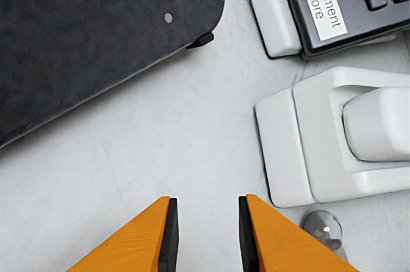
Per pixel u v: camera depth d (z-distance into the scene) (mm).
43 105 167
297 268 80
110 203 208
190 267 226
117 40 189
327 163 230
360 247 310
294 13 287
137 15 196
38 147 194
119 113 222
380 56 384
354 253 305
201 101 255
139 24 197
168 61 247
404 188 239
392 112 209
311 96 237
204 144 249
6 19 157
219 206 245
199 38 224
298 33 293
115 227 207
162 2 206
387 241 330
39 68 165
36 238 186
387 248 328
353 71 231
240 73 278
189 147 242
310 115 238
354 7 283
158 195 224
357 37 283
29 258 182
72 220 196
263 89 287
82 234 197
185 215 231
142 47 198
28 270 181
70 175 200
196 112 251
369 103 216
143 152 225
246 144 268
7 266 177
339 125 228
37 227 187
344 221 306
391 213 341
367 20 283
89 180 205
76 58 176
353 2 283
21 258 180
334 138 227
